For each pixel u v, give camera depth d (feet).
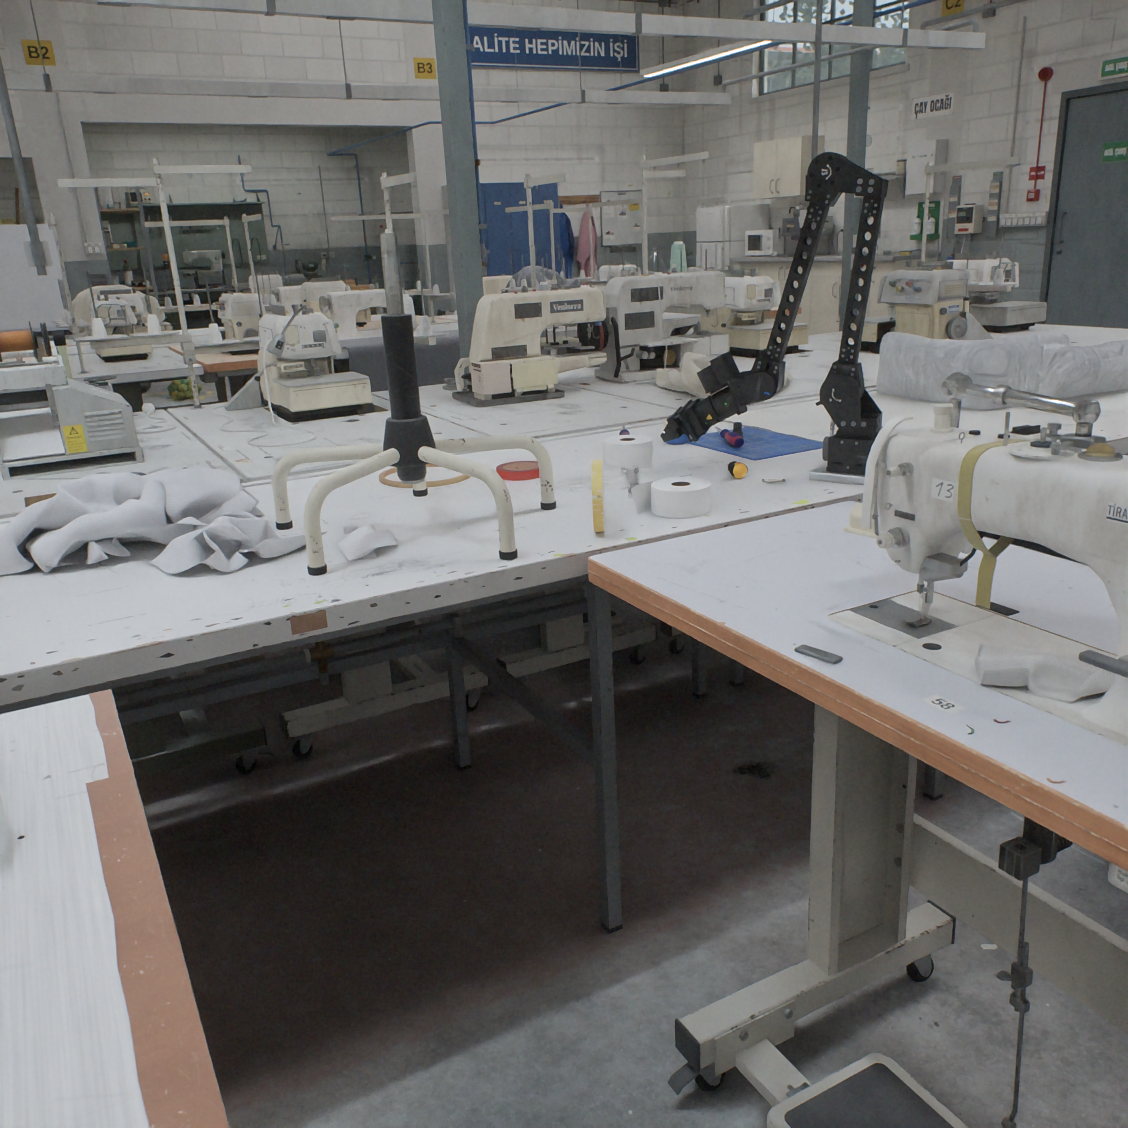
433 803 7.705
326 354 9.537
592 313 9.918
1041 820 2.913
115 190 39.774
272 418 9.145
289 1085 5.202
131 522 5.352
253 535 5.271
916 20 29.676
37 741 3.550
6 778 3.309
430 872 6.870
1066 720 3.246
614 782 5.890
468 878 6.785
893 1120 4.370
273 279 26.487
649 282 10.577
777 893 6.483
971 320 11.570
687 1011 5.550
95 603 4.774
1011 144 27.639
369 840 7.272
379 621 4.725
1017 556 4.798
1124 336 12.215
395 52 34.126
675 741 8.454
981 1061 5.147
